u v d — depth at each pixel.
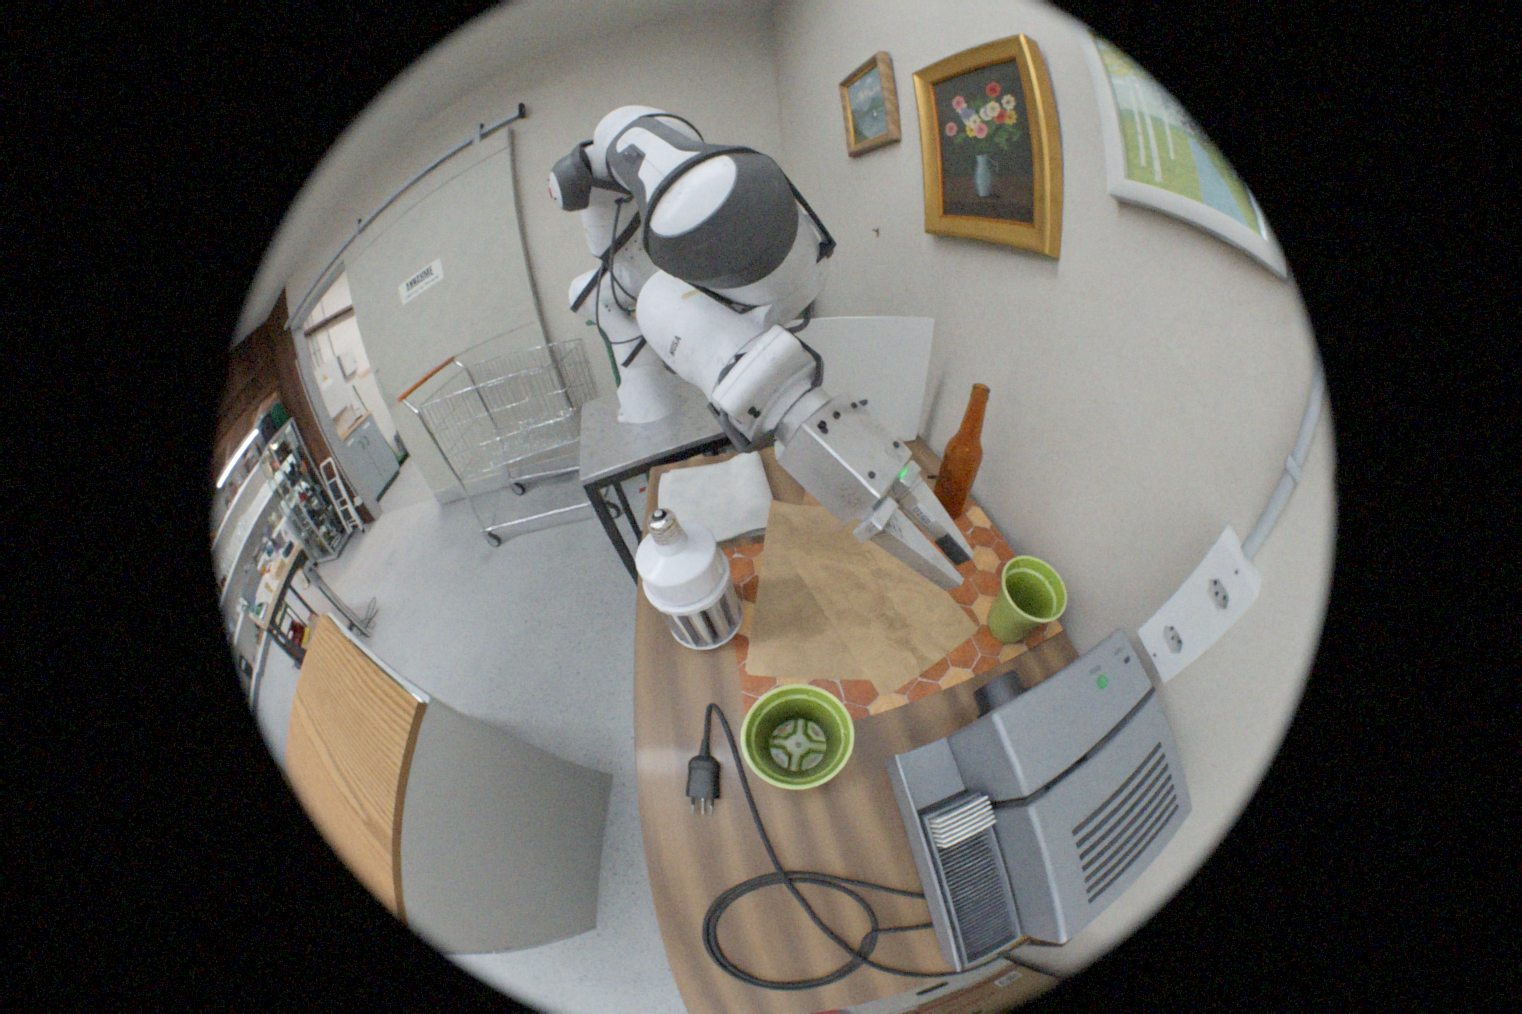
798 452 0.263
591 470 0.683
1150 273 0.150
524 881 0.273
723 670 0.376
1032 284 0.333
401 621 1.141
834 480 0.255
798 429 0.249
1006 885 0.113
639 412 0.804
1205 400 0.135
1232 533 0.110
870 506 0.249
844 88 0.453
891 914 0.144
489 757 0.388
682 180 0.141
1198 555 0.160
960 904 0.117
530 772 0.482
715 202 0.142
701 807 0.251
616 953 0.273
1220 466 0.127
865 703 0.333
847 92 0.461
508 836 0.323
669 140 0.154
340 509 1.509
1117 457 0.274
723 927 0.145
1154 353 0.187
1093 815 0.103
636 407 0.798
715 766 0.280
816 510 0.563
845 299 1.005
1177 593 0.163
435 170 0.595
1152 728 0.132
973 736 0.227
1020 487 0.466
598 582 1.413
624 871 0.552
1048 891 0.070
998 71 0.127
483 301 1.231
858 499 0.251
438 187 0.660
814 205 1.013
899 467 0.258
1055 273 0.286
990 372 0.482
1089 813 0.108
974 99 0.207
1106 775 0.126
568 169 0.270
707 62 0.711
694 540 0.337
